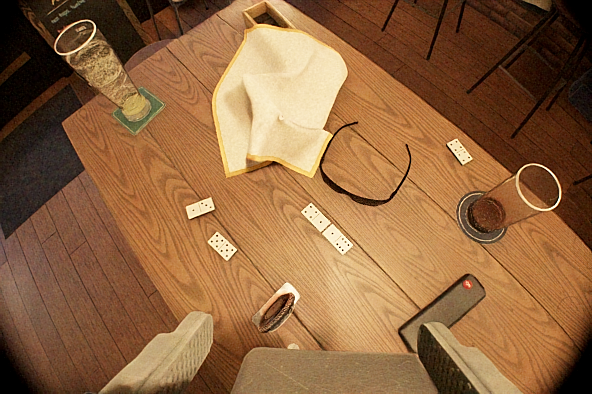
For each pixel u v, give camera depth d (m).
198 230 0.500
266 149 0.449
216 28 0.673
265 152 0.450
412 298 0.439
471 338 0.411
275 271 0.467
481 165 0.507
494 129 1.631
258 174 0.530
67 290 1.464
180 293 0.465
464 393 0.090
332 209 0.497
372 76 0.591
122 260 1.506
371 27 1.969
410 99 0.565
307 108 0.522
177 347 0.106
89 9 1.455
